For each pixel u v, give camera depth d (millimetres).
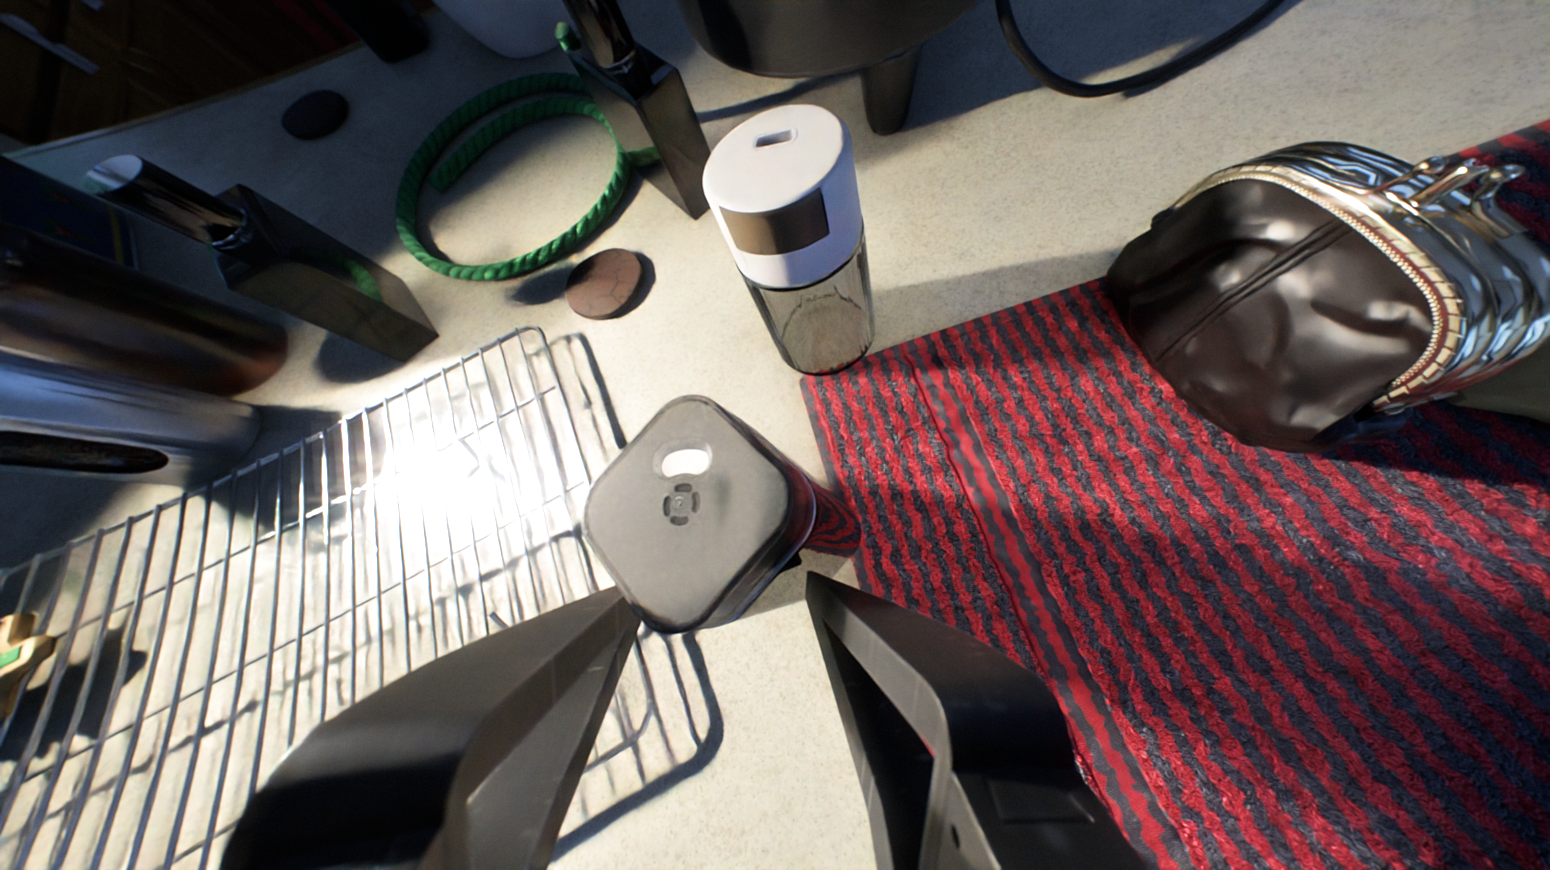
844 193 152
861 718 99
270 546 288
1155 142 253
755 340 266
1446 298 125
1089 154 260
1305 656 166
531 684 69
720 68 362
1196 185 167
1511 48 230
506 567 249
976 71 301
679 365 271
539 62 420
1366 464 181
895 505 211
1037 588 187
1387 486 178
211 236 252
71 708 274
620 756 204
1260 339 159
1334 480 181
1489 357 128
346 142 435
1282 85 248
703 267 295
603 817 197
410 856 52
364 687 243
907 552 203
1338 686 162
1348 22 252
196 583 265
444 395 304
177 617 282
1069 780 64
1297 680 164
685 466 115
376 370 325
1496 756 154
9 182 395
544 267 327
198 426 302
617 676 110
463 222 365
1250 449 189
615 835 194
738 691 202
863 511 213
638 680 213
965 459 211
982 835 56
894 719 100
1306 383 151
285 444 317
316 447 310
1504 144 212
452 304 334
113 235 419
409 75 454
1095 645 177
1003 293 241
